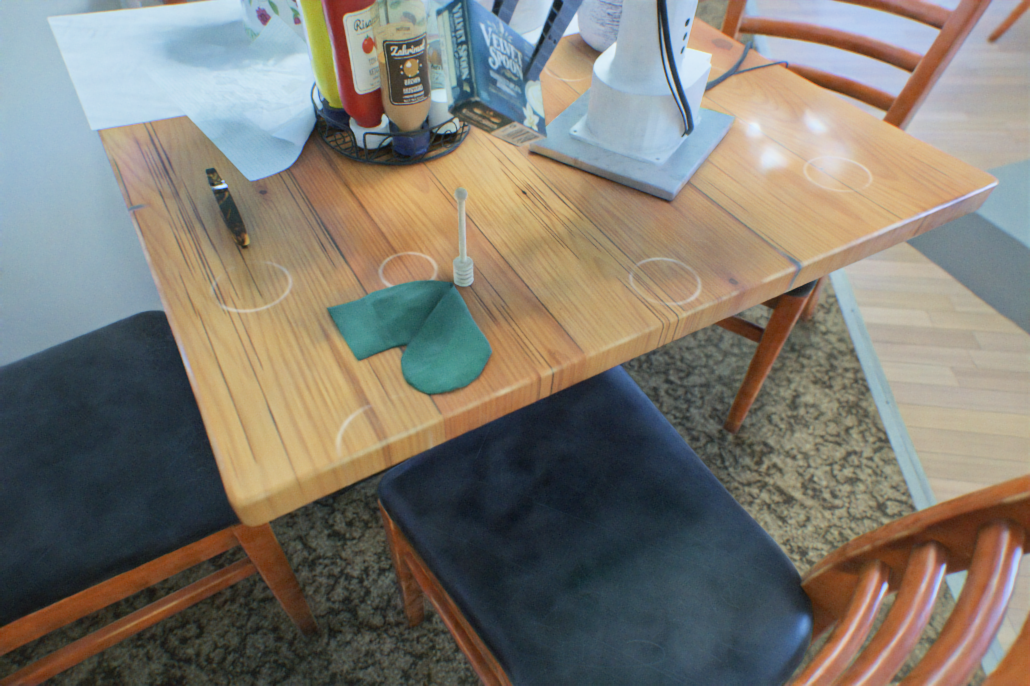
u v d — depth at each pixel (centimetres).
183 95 89.2
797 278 72.0
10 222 128.8
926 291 180.6
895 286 181.8
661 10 70.2
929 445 147.6
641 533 79.3
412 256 69.9
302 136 81.7
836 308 175.5
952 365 163.3
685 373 159.1
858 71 262.6
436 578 79.4
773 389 156.5
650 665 69.9
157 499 81.1
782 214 76.4
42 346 143.6
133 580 82.6
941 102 246.6
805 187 80.0
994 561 53.0
